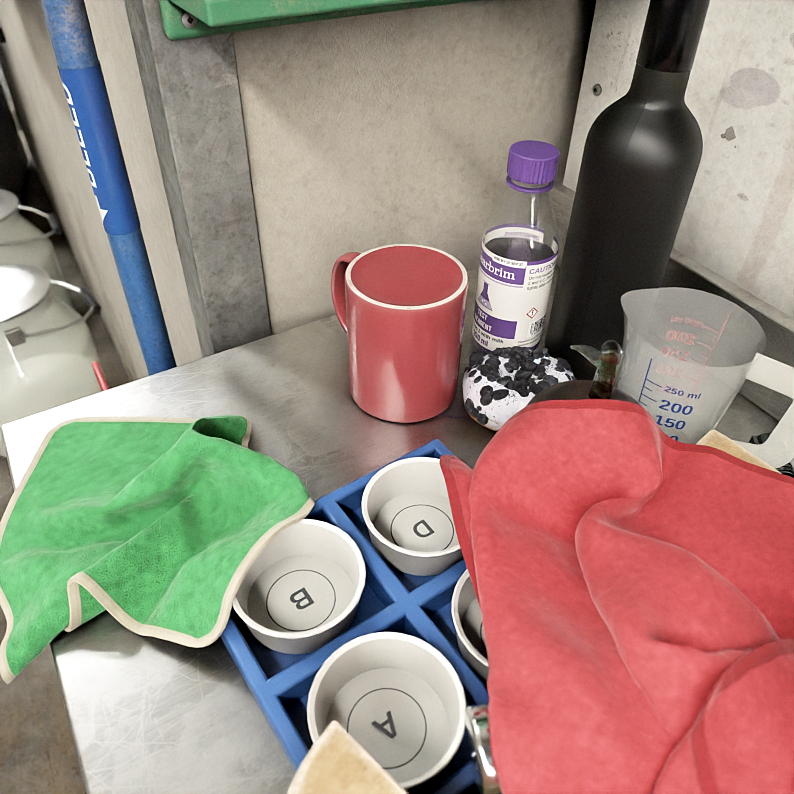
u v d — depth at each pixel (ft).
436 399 1.521
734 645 0.890
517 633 0.948
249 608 1.165
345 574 1.220
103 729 1.028
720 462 1.215
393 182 1.847
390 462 1.361
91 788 0.964
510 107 1.903
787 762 0.776
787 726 0.801
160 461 1.274
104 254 4.066
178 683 1.086
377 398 1.509
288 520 1.186
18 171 8.844
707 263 1.724
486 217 2.114
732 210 1.608
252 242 1.712
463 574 1.127
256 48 1.442
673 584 0.945
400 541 1.275
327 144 1.672
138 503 1.281
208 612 1.093
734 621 0.912
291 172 1.667
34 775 3.616
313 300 1.948
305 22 1.463
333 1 1.148
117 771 0.982
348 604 1.174
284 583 1.204
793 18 1.330
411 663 1.068
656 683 0.835
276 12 1.110
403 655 1.063
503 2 1.688
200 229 1.615
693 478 1.201
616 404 1.193
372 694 1.056
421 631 1.086
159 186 1.800
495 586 1.039
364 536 1.294
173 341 2.618
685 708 0.812
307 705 1.051
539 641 0.924
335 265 1.597
